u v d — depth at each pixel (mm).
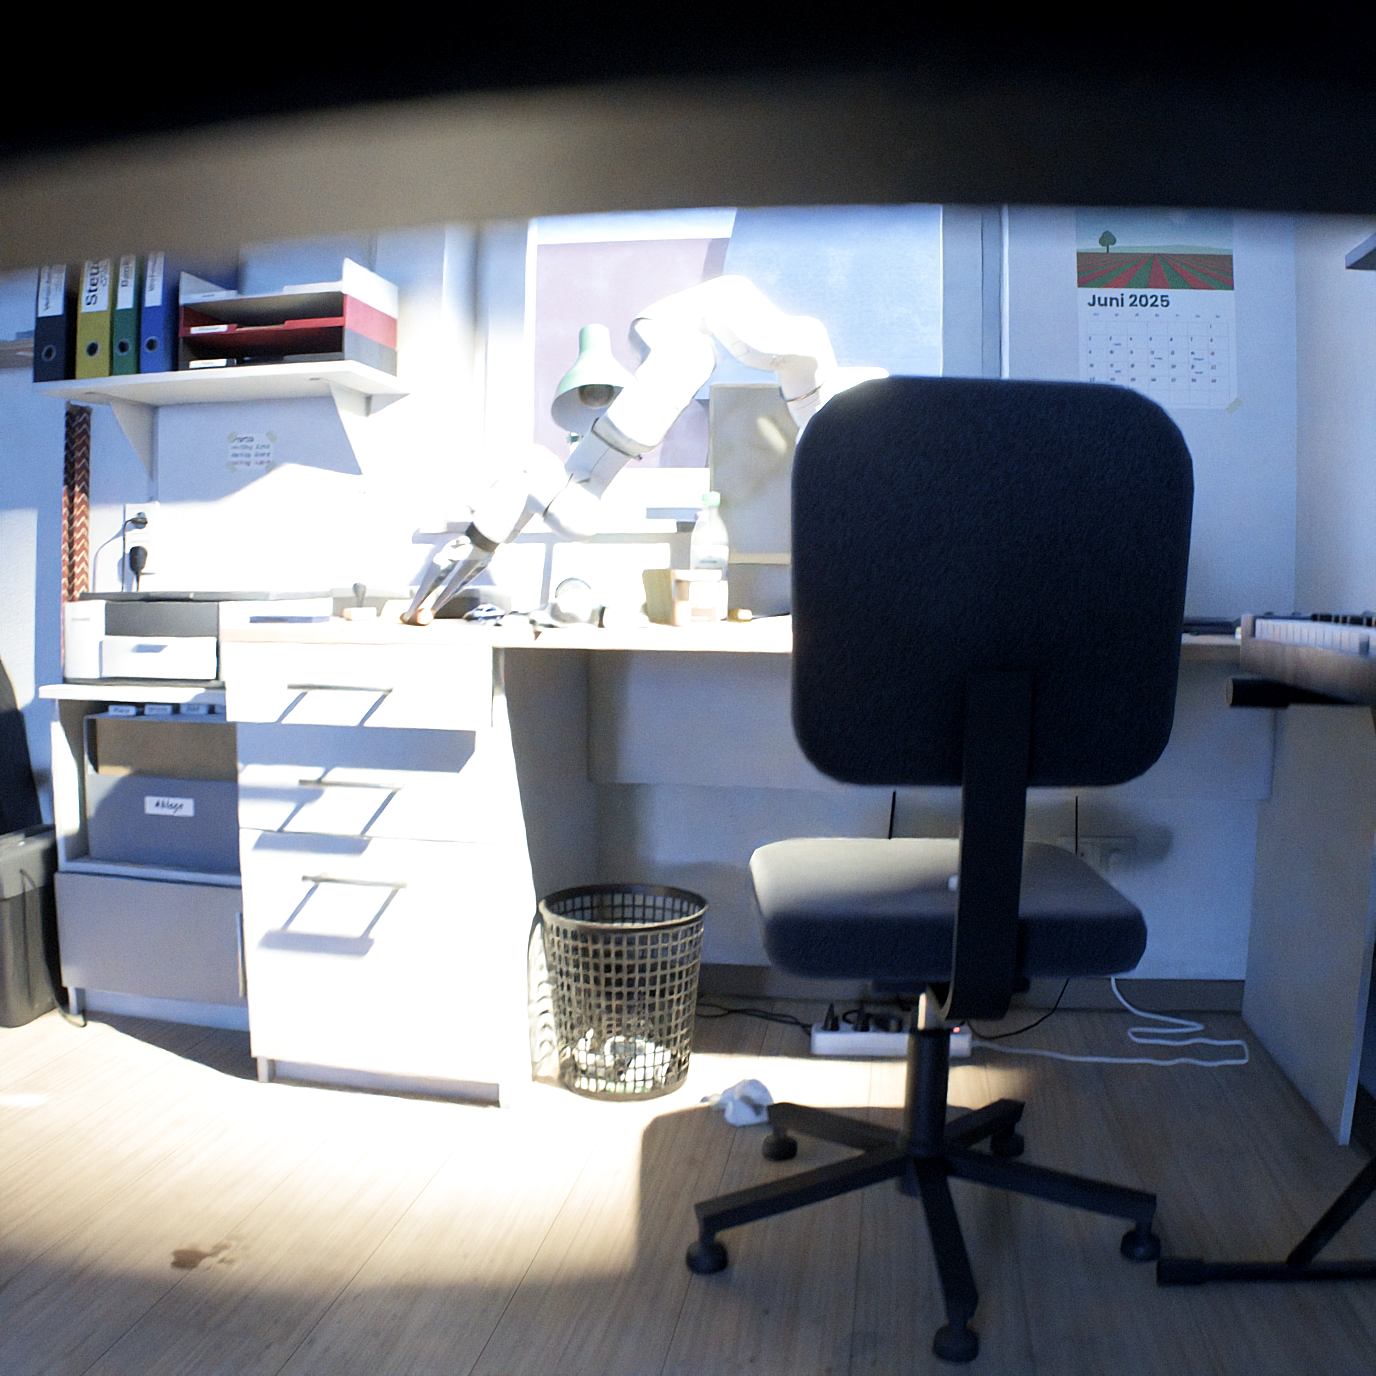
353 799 1881
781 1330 1314
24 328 2618
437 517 2508
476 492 2698
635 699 2357
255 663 1855
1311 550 2173
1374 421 1849
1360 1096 1769
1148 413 1161
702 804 2477
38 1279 1319
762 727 2326
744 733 2332
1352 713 1790
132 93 70
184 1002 2211
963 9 62
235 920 2081
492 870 1857
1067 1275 1414
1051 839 2383
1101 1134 1811
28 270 99
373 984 1902
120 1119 1783
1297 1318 1281
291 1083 1970
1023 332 2312
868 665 1208
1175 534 1180
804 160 77
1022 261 2300
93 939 2176
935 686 1211
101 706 2305
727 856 2479
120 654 2149
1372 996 1796
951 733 1220
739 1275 1433
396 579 2532
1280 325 2237
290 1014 1929
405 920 1885
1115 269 2275
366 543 2535
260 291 2526
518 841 1940
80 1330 1228
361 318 2283
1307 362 2174
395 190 83
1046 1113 1896
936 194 83
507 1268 1436
